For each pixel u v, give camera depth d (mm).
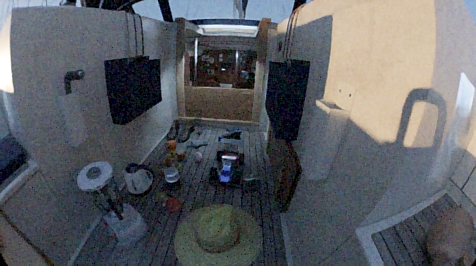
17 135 200
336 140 350
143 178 715
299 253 439
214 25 1843
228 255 468
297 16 637
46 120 287
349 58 318
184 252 466
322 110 354
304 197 527
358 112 291
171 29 1234
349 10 281
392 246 144
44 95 270
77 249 290
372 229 201
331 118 329
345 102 341
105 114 645
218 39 2522
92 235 394
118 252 382
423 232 130
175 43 1286
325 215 359
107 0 914
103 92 615
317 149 364
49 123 302
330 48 409
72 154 419
